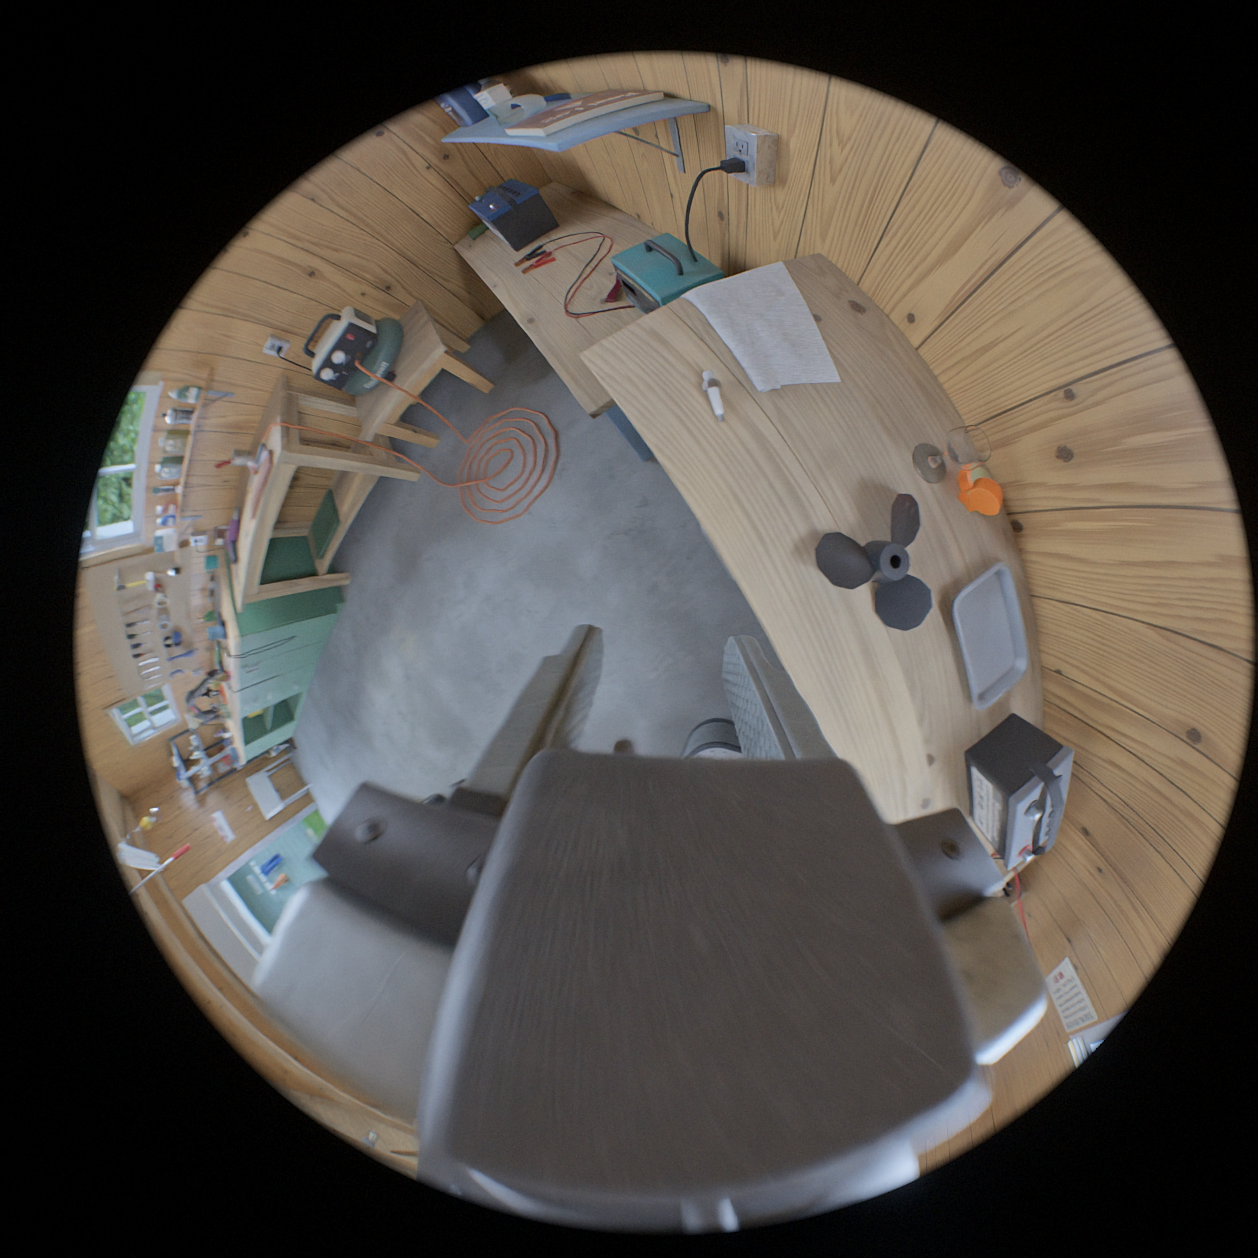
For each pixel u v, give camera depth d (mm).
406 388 796
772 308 292
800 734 81
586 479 1212
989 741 361
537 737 72
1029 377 131
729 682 134
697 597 1260
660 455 372
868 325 272
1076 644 236
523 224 396
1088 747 223
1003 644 343
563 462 1207
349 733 1900
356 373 615
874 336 277
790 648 404
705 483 373
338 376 550
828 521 360
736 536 383
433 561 1400
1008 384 167
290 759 2539
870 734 412
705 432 357
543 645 1403
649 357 339
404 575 1449
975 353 181
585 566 1295
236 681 871
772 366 317
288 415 528
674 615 1289
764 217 233
